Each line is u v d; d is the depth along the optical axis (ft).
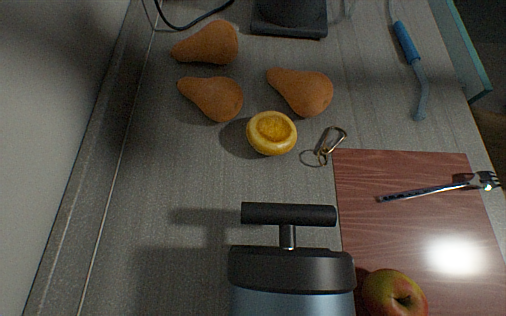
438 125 1.215
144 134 1.143
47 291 0.715
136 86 1.228
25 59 0.672
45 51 0.736
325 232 0.990
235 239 0.968
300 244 0.969
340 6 1.554
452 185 1.041
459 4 6.204
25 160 0.684
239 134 1.159
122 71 1.086
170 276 0.909
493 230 1.011
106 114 0.976
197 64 1.324
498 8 6.190
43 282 0.717
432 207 1.042
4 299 0.640
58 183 0.809
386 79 1.324
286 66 1.339
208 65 1.324
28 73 0.683
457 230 1.007
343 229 0.994
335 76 1.321
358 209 1.029
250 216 0.748
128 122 1.156
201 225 0.986
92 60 0.959
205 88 1.015
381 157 1.130
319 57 1.373
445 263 0.954
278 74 1.171
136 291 0.886
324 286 0.536
